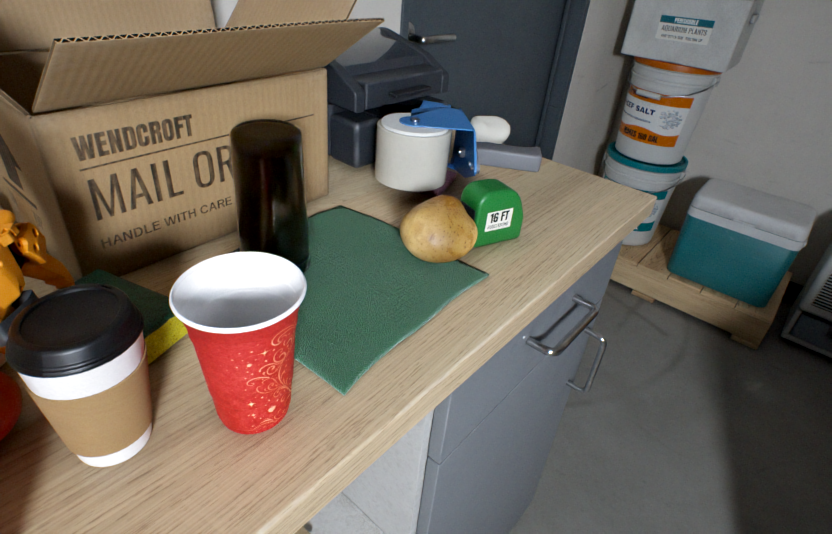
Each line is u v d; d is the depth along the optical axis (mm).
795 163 1961
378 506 681
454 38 1243
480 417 610
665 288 2022
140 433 317
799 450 1494
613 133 2379
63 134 397
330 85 702
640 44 1815
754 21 1684
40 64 545
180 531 288
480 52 1459
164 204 488
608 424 1518
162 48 362
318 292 483
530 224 642
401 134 622
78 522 288
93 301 290
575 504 1290
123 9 591
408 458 583
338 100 702
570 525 1242
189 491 308
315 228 584
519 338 600
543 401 843
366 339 432
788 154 1965
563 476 1356
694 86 1792
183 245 522
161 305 401
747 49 1933
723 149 2104
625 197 738
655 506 1303
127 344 278
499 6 1439
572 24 1734
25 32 526
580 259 579
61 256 472
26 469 312
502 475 834
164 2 624
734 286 1873
